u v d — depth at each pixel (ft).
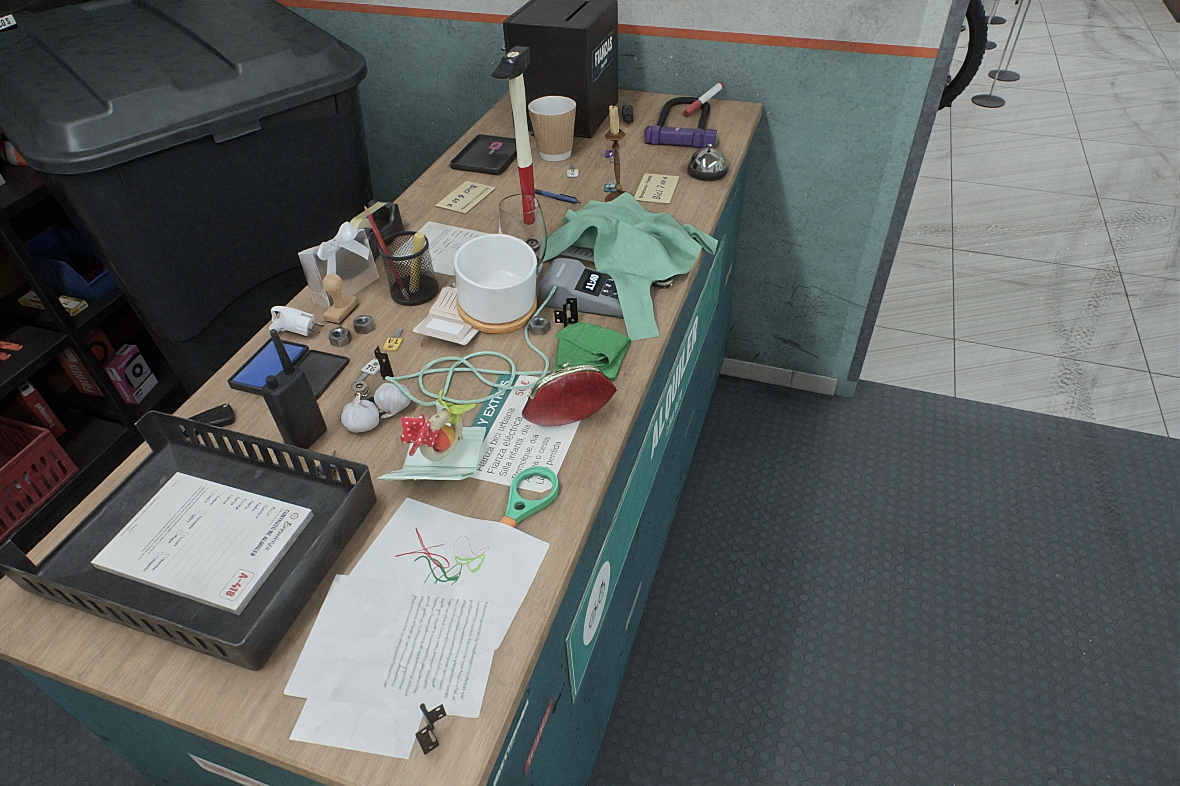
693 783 5.136
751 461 7.242
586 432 3.424
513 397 3.604
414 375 3.723
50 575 2.930
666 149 5.489
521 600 2.799
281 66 4.779
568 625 3.403
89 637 2.744
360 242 4.182
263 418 3.555
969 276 9.361
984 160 11.567
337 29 6.906
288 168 5.109
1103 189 10.815
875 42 5.544
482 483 3.221
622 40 6.133
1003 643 5.807
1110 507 6.716
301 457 3.364
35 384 7.439
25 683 5.813
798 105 6.025
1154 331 8.473
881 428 7.508
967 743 5.273
